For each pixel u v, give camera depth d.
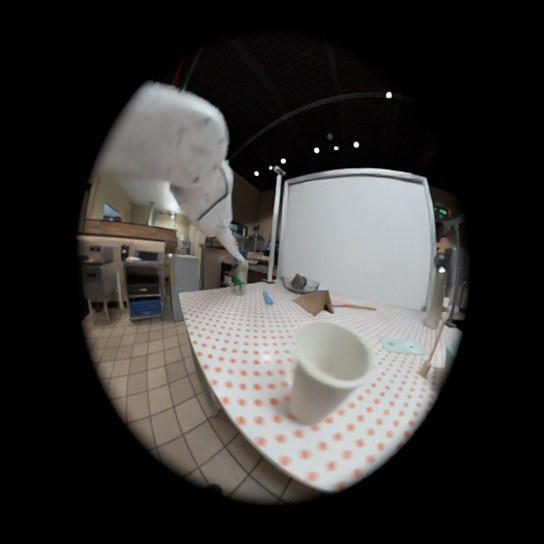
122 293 0.583
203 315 0.222
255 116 1.863
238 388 0.090
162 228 1.992
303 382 0.054
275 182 4.973
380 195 0.391
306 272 0.729
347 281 0.554
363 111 0.833
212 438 0.191
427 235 0.186
